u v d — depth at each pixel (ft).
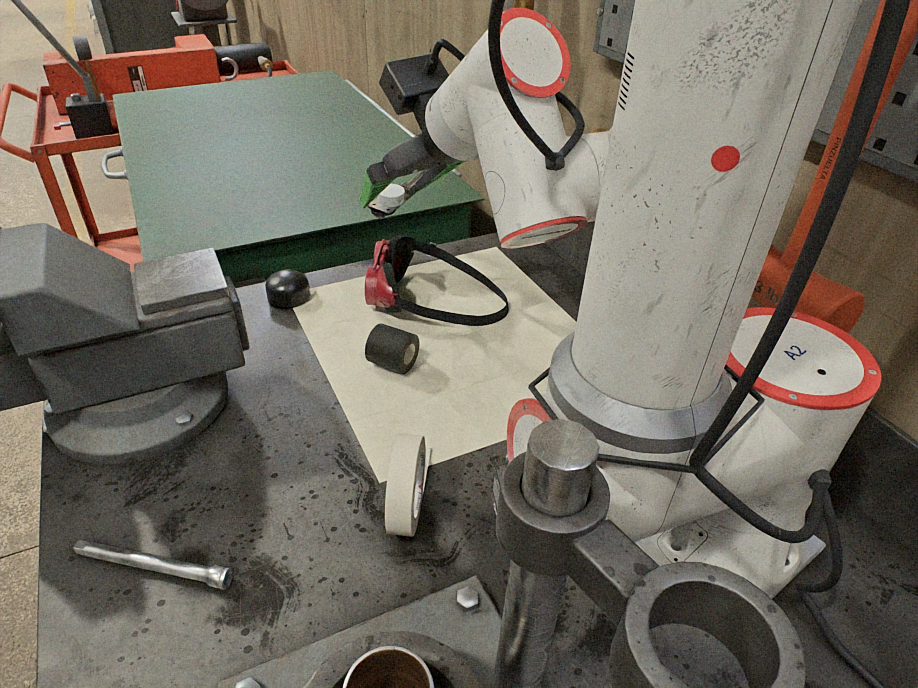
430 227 3.811
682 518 1.402
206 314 2.126
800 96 0.851
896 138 1.713
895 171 1.738
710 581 0.865
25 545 5.283
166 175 3.997
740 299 1.077
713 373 1.182
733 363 1.483
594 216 1.888
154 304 2.051
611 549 0.922
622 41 2.565
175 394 2.231
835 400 1.388
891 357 1.950
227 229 3.448
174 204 3.677
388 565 1.877
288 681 1.545
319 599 1.788
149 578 1.827
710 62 0.834
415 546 1.930
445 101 1.963
